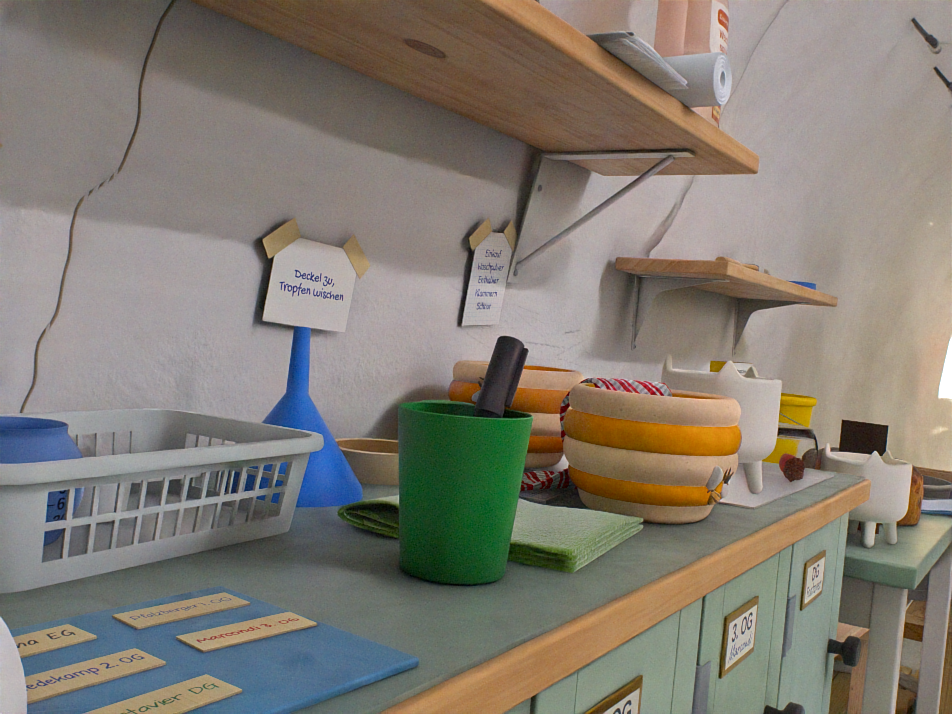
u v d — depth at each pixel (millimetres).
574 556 546
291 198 789
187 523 572
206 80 685
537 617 455
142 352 696
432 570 497
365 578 497
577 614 470
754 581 789
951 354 4644
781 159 1737
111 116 632
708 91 861
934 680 1614
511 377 544
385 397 955
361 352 910
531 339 1180
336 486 682
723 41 1033
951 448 4090
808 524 854
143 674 335
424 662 382
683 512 708
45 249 617
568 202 1174
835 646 1069
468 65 735
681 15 974
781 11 1393
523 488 774
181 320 720
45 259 618
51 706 303
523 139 1003
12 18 561
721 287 1492
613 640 497
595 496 724
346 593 467
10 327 606
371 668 360
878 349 3022
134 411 644
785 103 1612
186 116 681
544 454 924
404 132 885
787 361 2226
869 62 1770
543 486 781
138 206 667
